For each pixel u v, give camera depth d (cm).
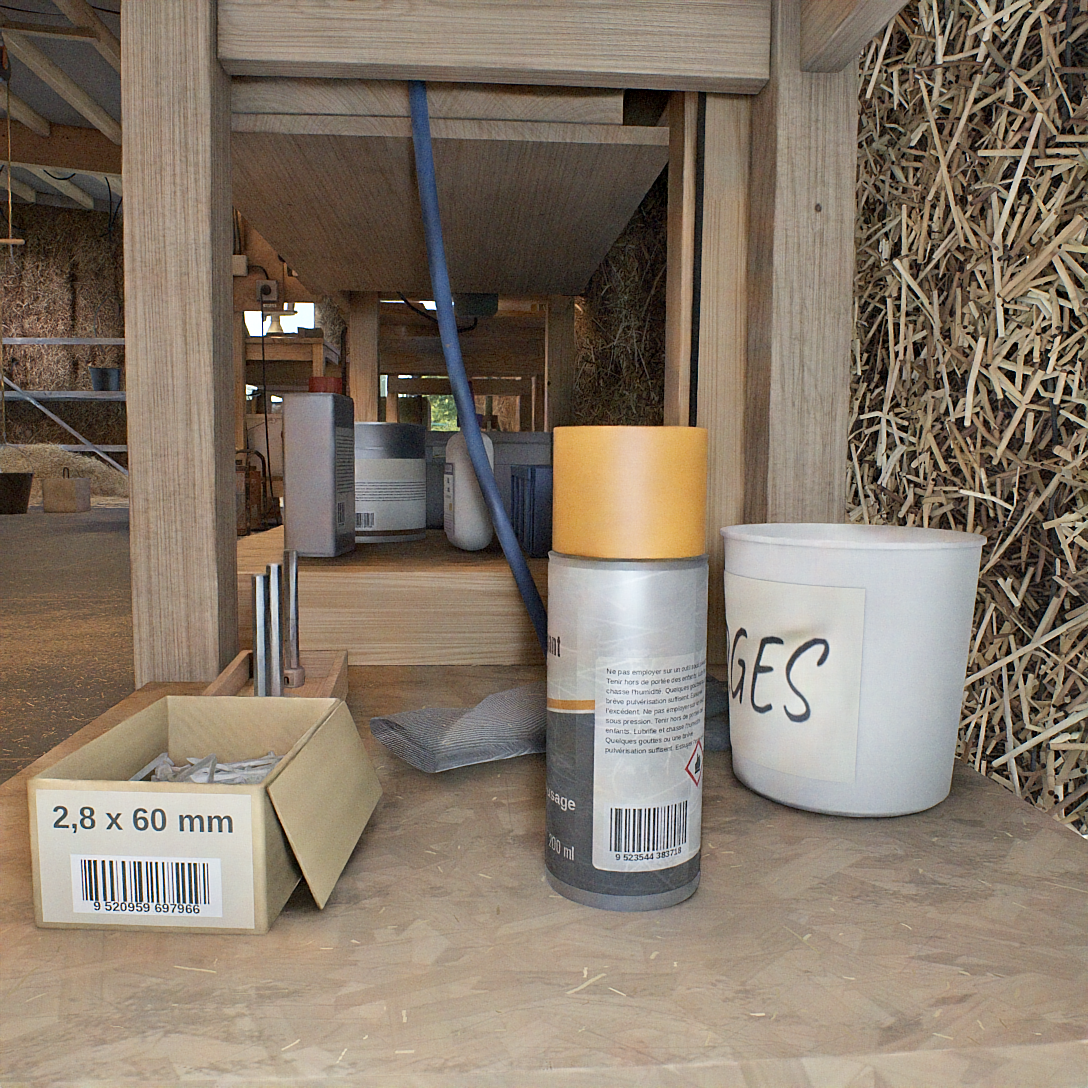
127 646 166.2
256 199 113.4
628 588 32.1
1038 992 27.9
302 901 33.6
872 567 40.0
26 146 738.8
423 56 65.1
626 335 194.5
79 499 558.7
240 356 400.4
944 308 61.7
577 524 32.8
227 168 67.7
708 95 85.8
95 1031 25.6
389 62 65.0
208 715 42.0
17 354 987.4
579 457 32.6
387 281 166.4
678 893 33.8
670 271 91.9
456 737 47.8
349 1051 25.0
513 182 105.9
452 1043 25.5
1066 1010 27.0
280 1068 24.2
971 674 59.9
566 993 28.0
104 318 994.9
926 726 41.6
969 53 59.1
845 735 41.3
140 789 30.7
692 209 86.6
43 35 526.4
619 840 32.9
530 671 71.0
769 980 28.7
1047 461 54.4
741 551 43.9
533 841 39.3
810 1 63.0
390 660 89.8
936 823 41.4
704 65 66.5
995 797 44.7
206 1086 23.7
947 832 40.4
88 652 160.7
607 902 33.2
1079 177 48.3
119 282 989.1
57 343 920.5
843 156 66.4
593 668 32.6
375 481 120.6
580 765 33.2
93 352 992.3
